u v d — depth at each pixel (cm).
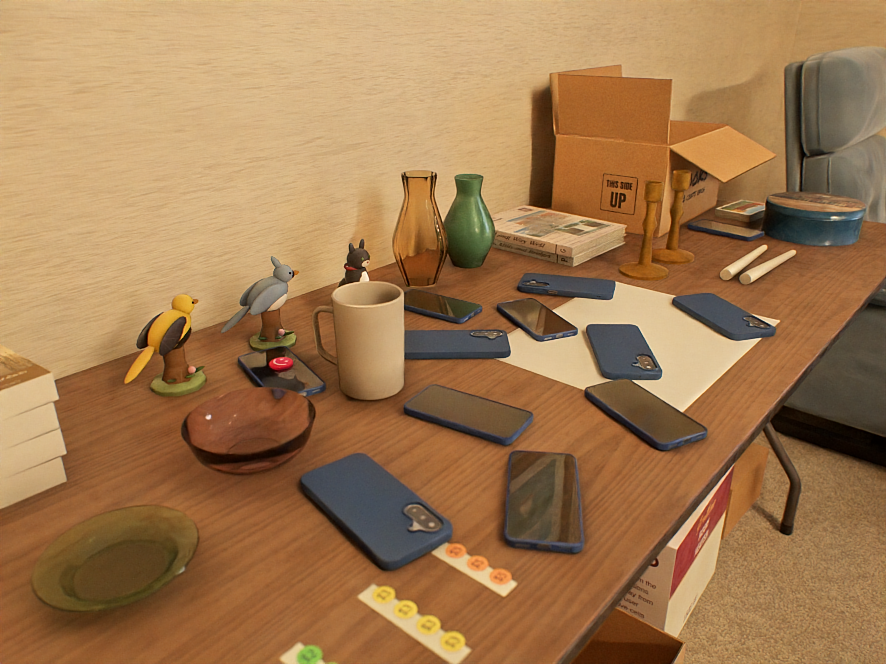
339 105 122.9
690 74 229.1
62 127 90.2
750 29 257.5
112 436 82.5
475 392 91.8
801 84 193.4
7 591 60.6
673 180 136.2
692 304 116.5
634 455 78.6
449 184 151.1
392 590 60.1
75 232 94.7
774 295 123.2
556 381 94.5
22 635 56.4
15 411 69.3
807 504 188.6
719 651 145.4
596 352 100.1
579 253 138.3
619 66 183.8
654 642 124.0
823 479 198.9
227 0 102.5
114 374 96.8
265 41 108.8
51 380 71.3
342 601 59.1
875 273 133.3
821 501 190.2
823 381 197.6
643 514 69.3
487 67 150.6
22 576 62.2
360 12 121.2
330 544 65.5
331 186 126.2
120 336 103.3
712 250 146.9
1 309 90.4
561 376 95.8
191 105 102.4
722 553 171.4
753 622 152.3
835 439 210.5
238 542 65.8
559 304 119.8
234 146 109.3
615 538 66.1
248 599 59.4
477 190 132.2
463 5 140.1
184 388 91.4
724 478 148.7
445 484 73.7
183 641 55.6
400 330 88.3
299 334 108.8
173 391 90.9
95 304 99.3
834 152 197.8
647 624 123.6
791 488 173.1
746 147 165.5
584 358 100.8
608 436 82.1
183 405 89.0
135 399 90.5
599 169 159.0
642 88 145.6
